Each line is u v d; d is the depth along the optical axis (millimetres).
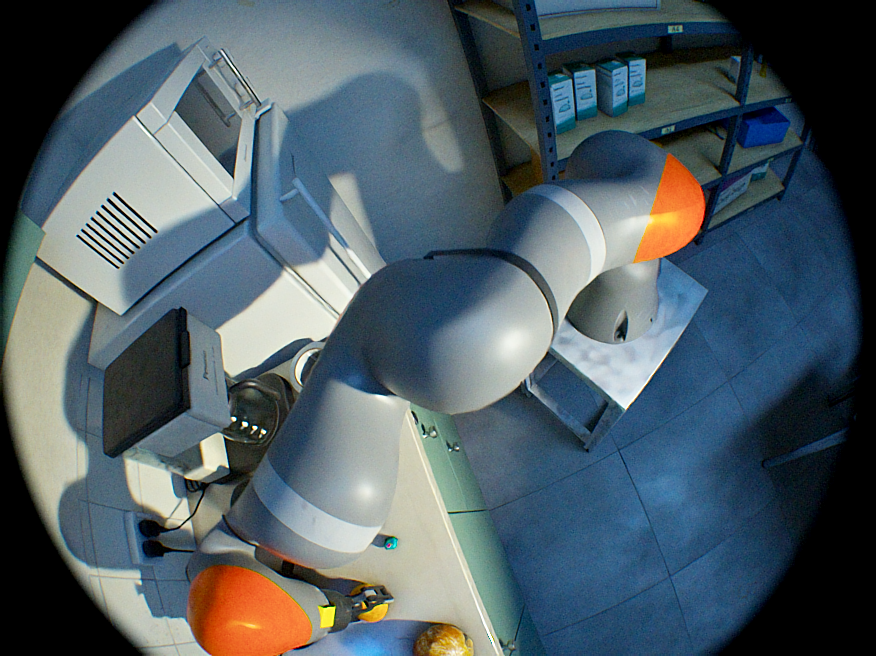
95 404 593
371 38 860
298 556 290
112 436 467
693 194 432
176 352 487
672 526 1144
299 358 764
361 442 333
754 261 1443
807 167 1498
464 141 1292
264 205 563
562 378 1543
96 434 563
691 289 784
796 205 1448
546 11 617
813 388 1096
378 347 322
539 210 382
